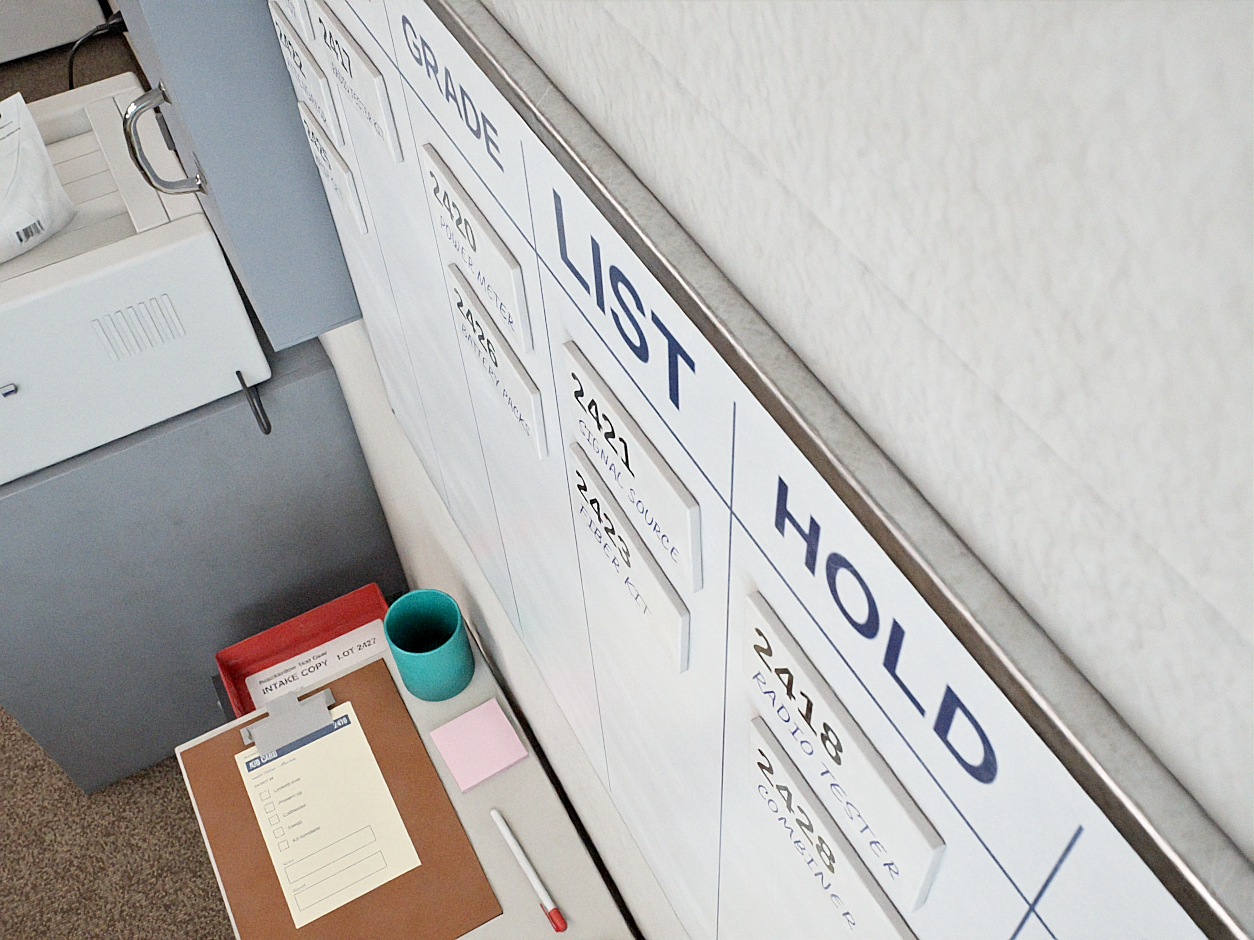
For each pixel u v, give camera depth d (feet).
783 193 0.996
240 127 3.044
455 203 1.775
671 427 1.355
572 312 1.523
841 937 1.574
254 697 5.901
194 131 2.992
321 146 2.712
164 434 5.222
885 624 1.049
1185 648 0.763
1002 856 1.025
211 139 3.029
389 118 1.993
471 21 1.463
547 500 2.137
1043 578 0.878
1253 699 0.724
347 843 3.921
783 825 1.540
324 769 4.087
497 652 4.197
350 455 5.863
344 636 6.095
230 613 6.233
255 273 3.366
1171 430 0.694
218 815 4.003
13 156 4.642
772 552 1.227
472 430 2.545
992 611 0.915
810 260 1.001
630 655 2.038
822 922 1.628
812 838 1.447
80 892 6.358
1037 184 0.711
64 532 5.325
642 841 2.725
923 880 1.172
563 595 2.371
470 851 3.887
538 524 2.305
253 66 2.951
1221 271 0.613
